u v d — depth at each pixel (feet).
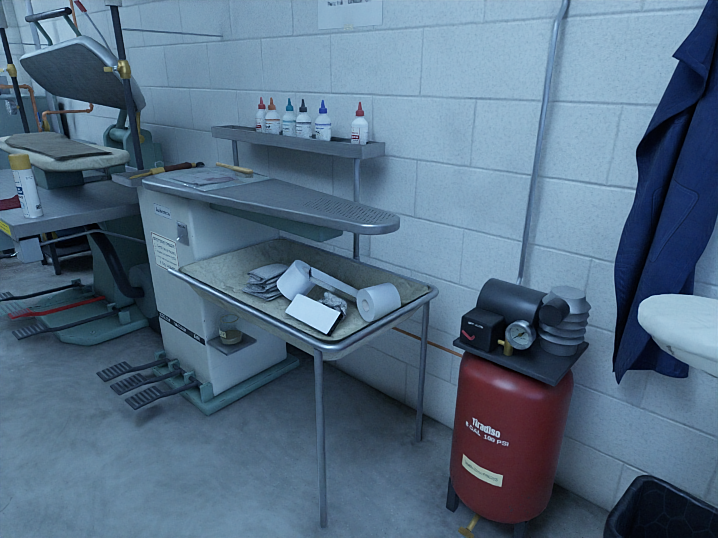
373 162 5.782
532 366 3.862
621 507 3.537
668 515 3.761
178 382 6.818
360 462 5.603
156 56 8.352
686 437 4.275
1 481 5.304
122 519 4.862
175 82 8.181
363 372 7.007
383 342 6.546
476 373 4.092
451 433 6.071
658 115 3.455
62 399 6.651
